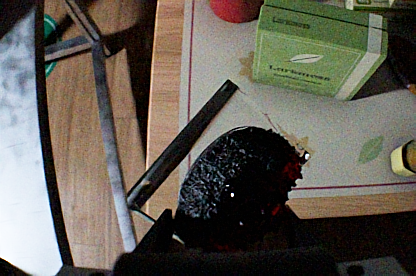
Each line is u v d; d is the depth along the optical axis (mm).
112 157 1104
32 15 668
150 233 193
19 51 646
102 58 1192
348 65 404
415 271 1169
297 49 393
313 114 498
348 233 1203
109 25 1379
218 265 101
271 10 375
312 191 470
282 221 234
